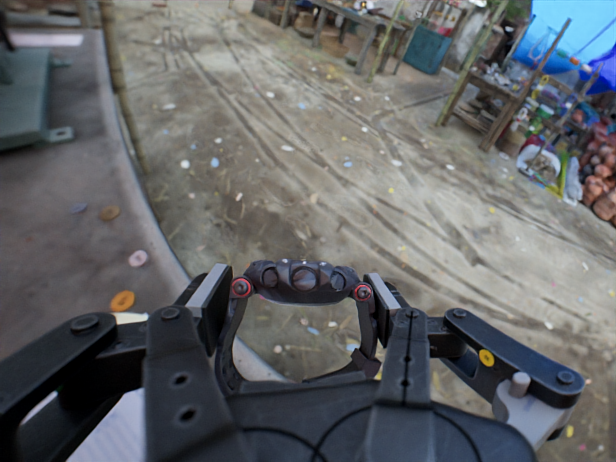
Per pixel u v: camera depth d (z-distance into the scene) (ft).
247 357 0.422
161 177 2.158
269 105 5.303
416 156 6.889
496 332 0.225
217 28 6.978
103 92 0.607
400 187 5.476
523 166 9.768
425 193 5.723
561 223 7.339
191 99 3.684
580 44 13.282
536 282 4.697
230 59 5.851
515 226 6.190
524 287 4.444
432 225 4.934
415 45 14.954
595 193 8.988
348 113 7.022
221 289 0.167
